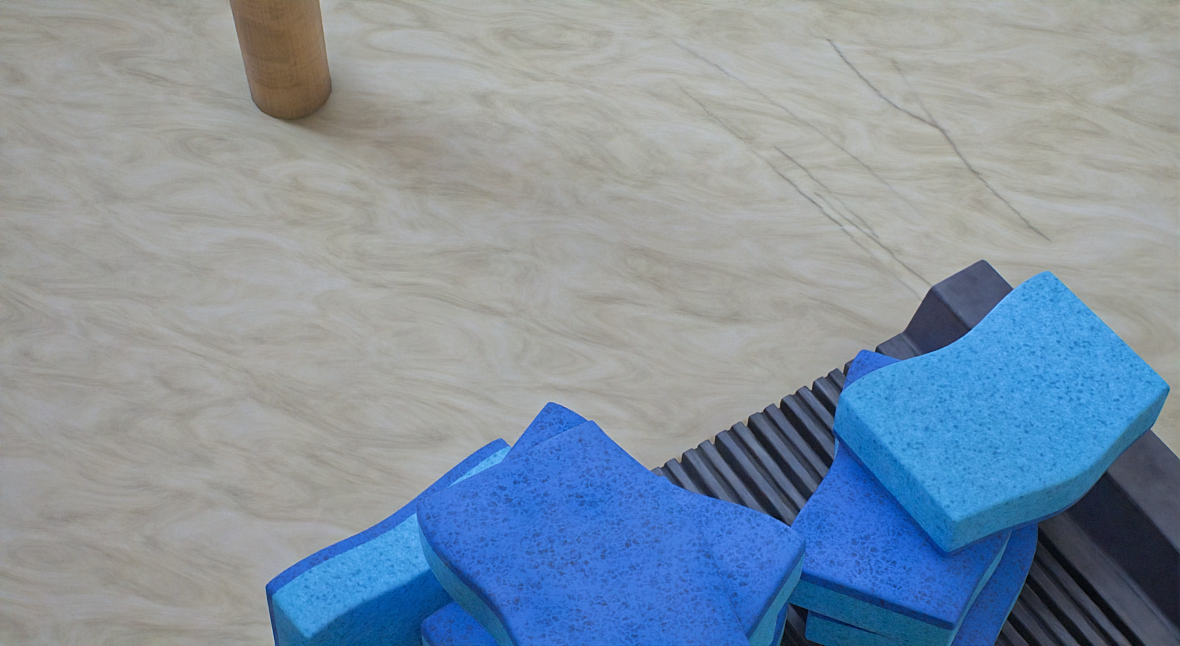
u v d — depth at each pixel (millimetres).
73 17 921
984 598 683
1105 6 928
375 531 651
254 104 889
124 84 896
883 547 664
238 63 904
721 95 894
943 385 671
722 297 825
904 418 663
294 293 825
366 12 924
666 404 792
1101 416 664
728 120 884
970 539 656
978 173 866
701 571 567
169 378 799
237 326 814
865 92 895
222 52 908
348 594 628
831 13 925
